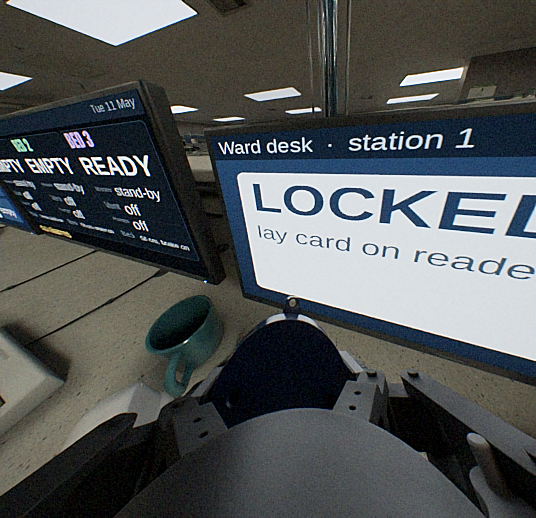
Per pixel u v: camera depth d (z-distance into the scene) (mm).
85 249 531
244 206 175
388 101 4853
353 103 4928
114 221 276
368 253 147
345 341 256
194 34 1602
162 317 239
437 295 140
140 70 2276
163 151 177
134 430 59
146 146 180
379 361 231
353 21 1526
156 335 225
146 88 154
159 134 169
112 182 231
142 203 227
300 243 168
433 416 62
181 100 3795
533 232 105
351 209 138
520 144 93
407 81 3205
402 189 120
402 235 132
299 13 1402
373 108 5727
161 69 2275
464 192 109
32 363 223
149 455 53
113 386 219
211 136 157
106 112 179
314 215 151
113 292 364
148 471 51
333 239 154
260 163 151
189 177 199
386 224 133
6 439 181
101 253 506
